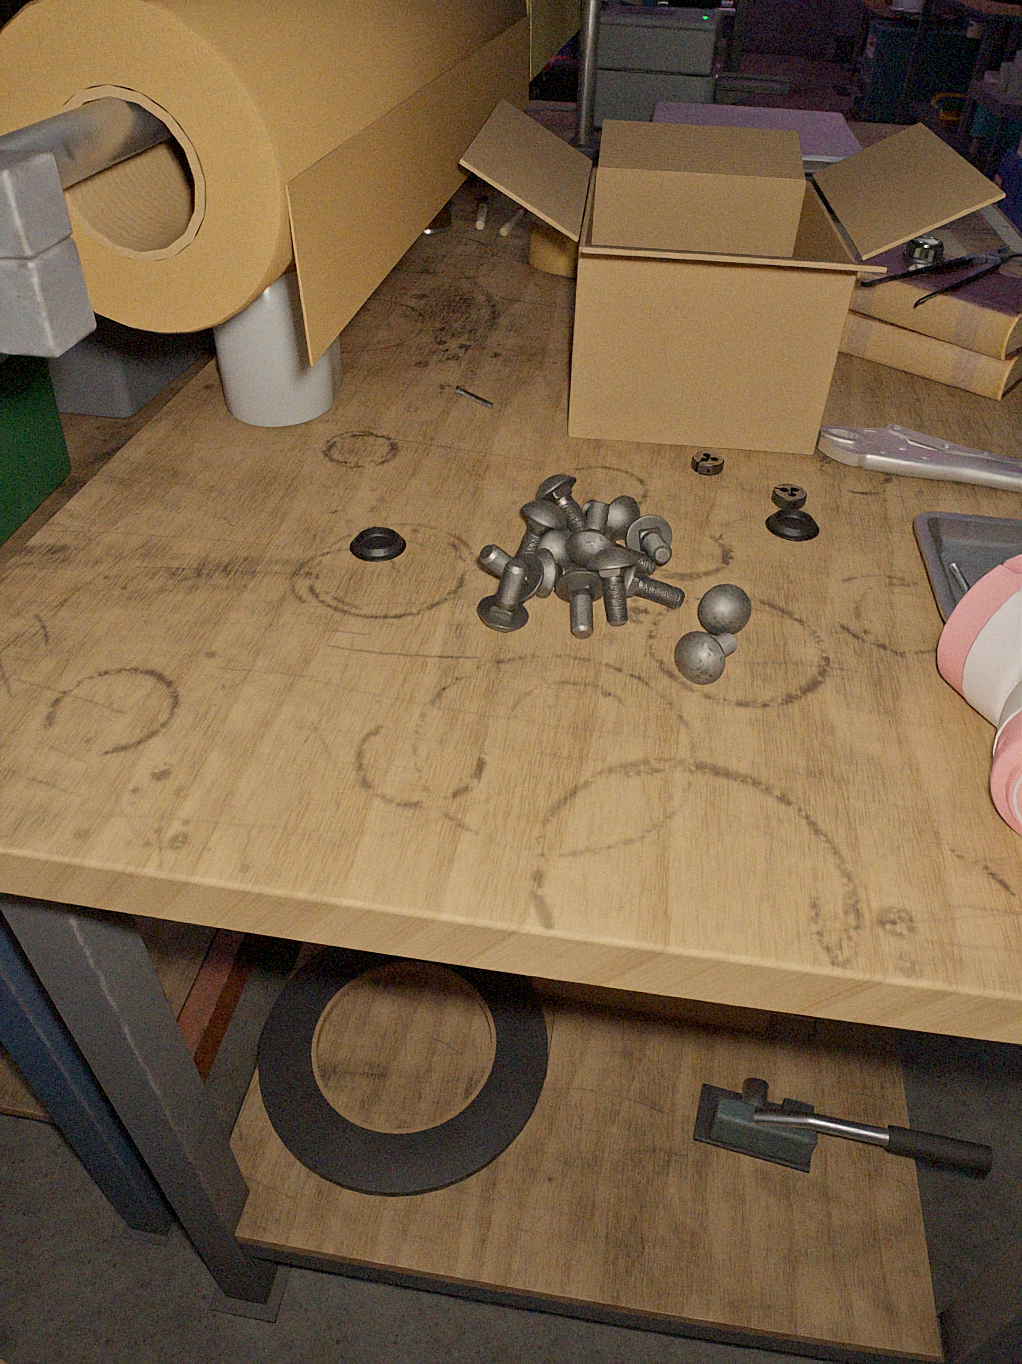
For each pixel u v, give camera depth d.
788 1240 0.934
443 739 0.502
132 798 0.465
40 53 0.397
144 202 0.483
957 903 0.429
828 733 0.513
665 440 0.764
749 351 0.710
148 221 0.475
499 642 0.566
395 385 0.840
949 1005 0.403
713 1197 0.965
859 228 0.699
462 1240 0.929
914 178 0.719
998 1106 1.263
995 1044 1.333
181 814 0.458
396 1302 1.072
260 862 0.438
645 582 0.585
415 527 0.661
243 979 1.295
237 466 0.722
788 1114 0.949
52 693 0.522
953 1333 0.864
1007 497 0.717
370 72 0.528
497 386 0.844
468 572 0.621
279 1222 0.936
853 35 8.629
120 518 0.662
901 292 0.857
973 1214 1.157
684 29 1.583
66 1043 0.841
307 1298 1.072
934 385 0.874
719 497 0.704
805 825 0.463
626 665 0.552
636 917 0.420
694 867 0.442
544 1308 0.926
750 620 0.589
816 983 0.407
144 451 0.737
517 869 0.438
